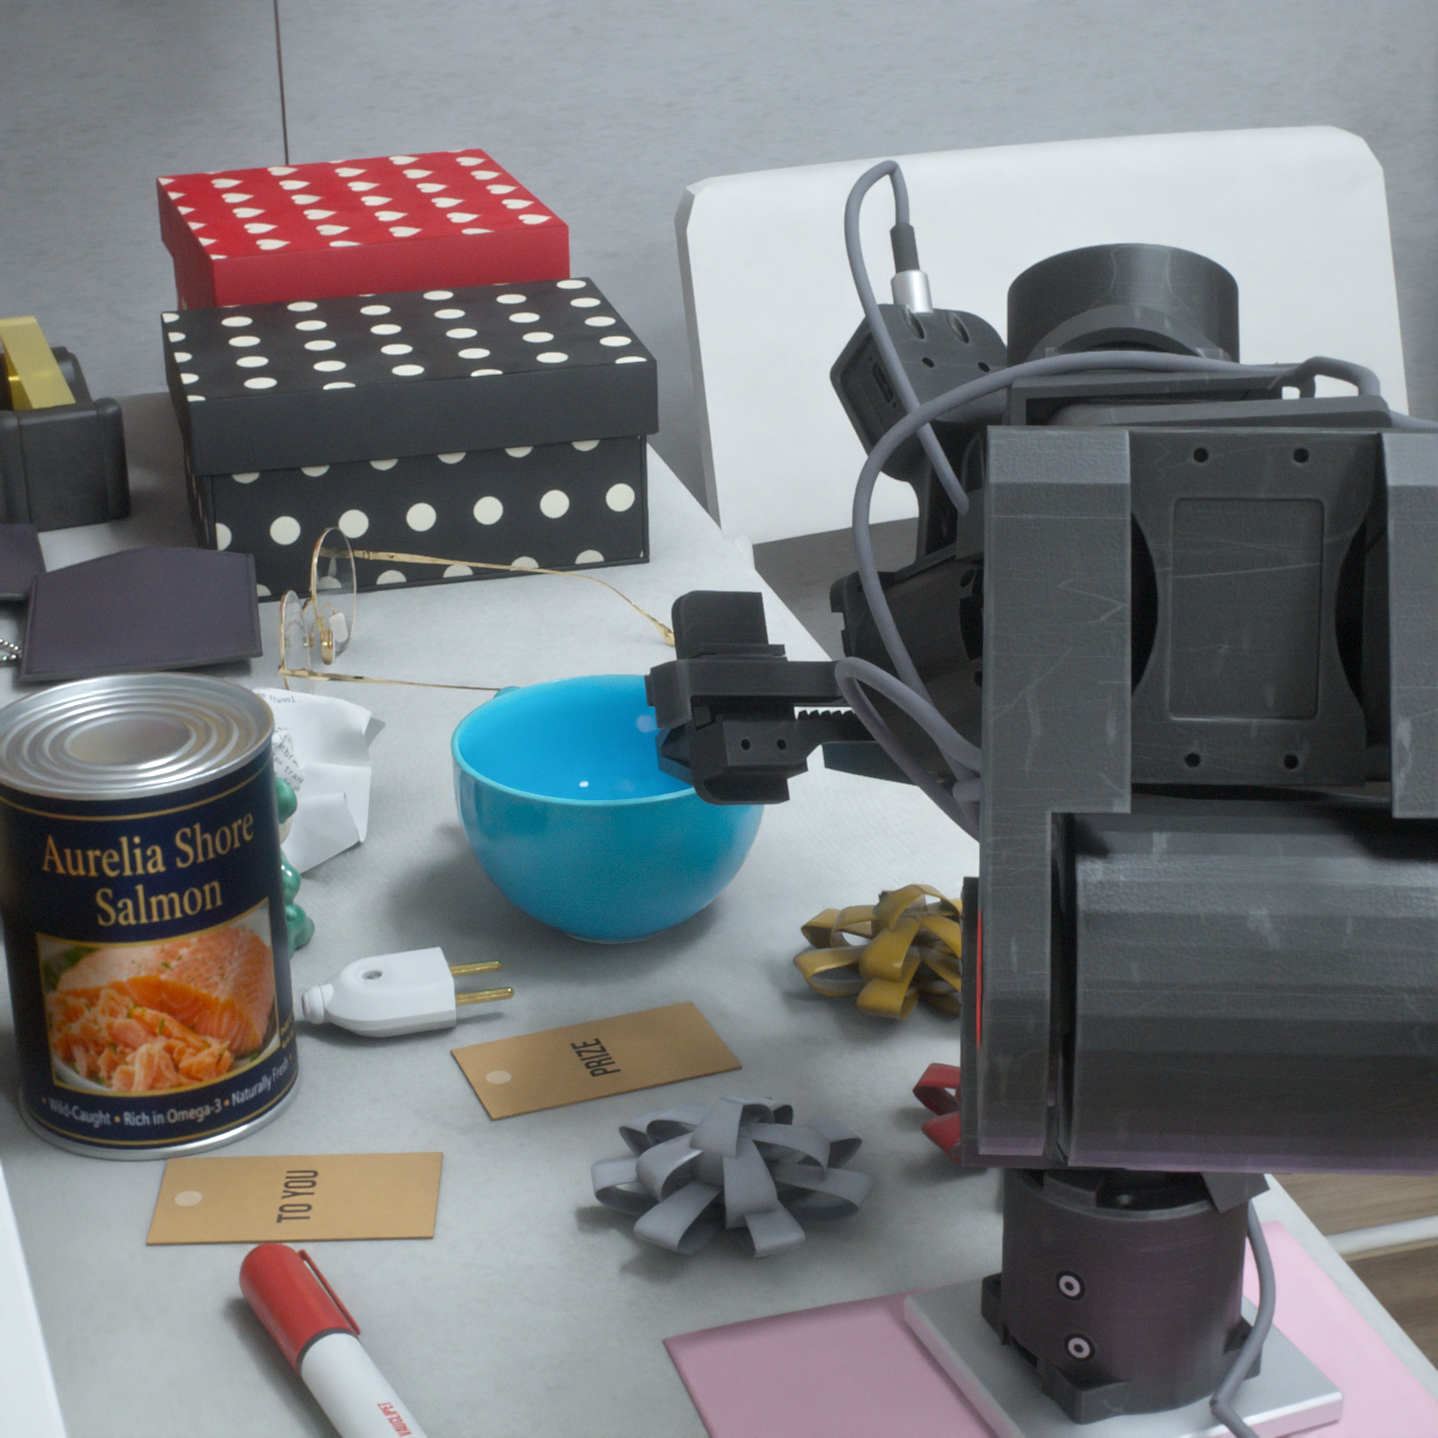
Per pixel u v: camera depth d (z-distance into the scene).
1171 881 0.464
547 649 1.231
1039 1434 0.739
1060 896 0.514
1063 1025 0.479
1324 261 1.854
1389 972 0.456
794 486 1.773
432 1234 0.839
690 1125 0.891
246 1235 0.840
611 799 1.043
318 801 1.037
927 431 0.794
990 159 1.817
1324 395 1.857
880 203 1.792
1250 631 0.491
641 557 1.318
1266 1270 0.758
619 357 1.283
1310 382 0.655
